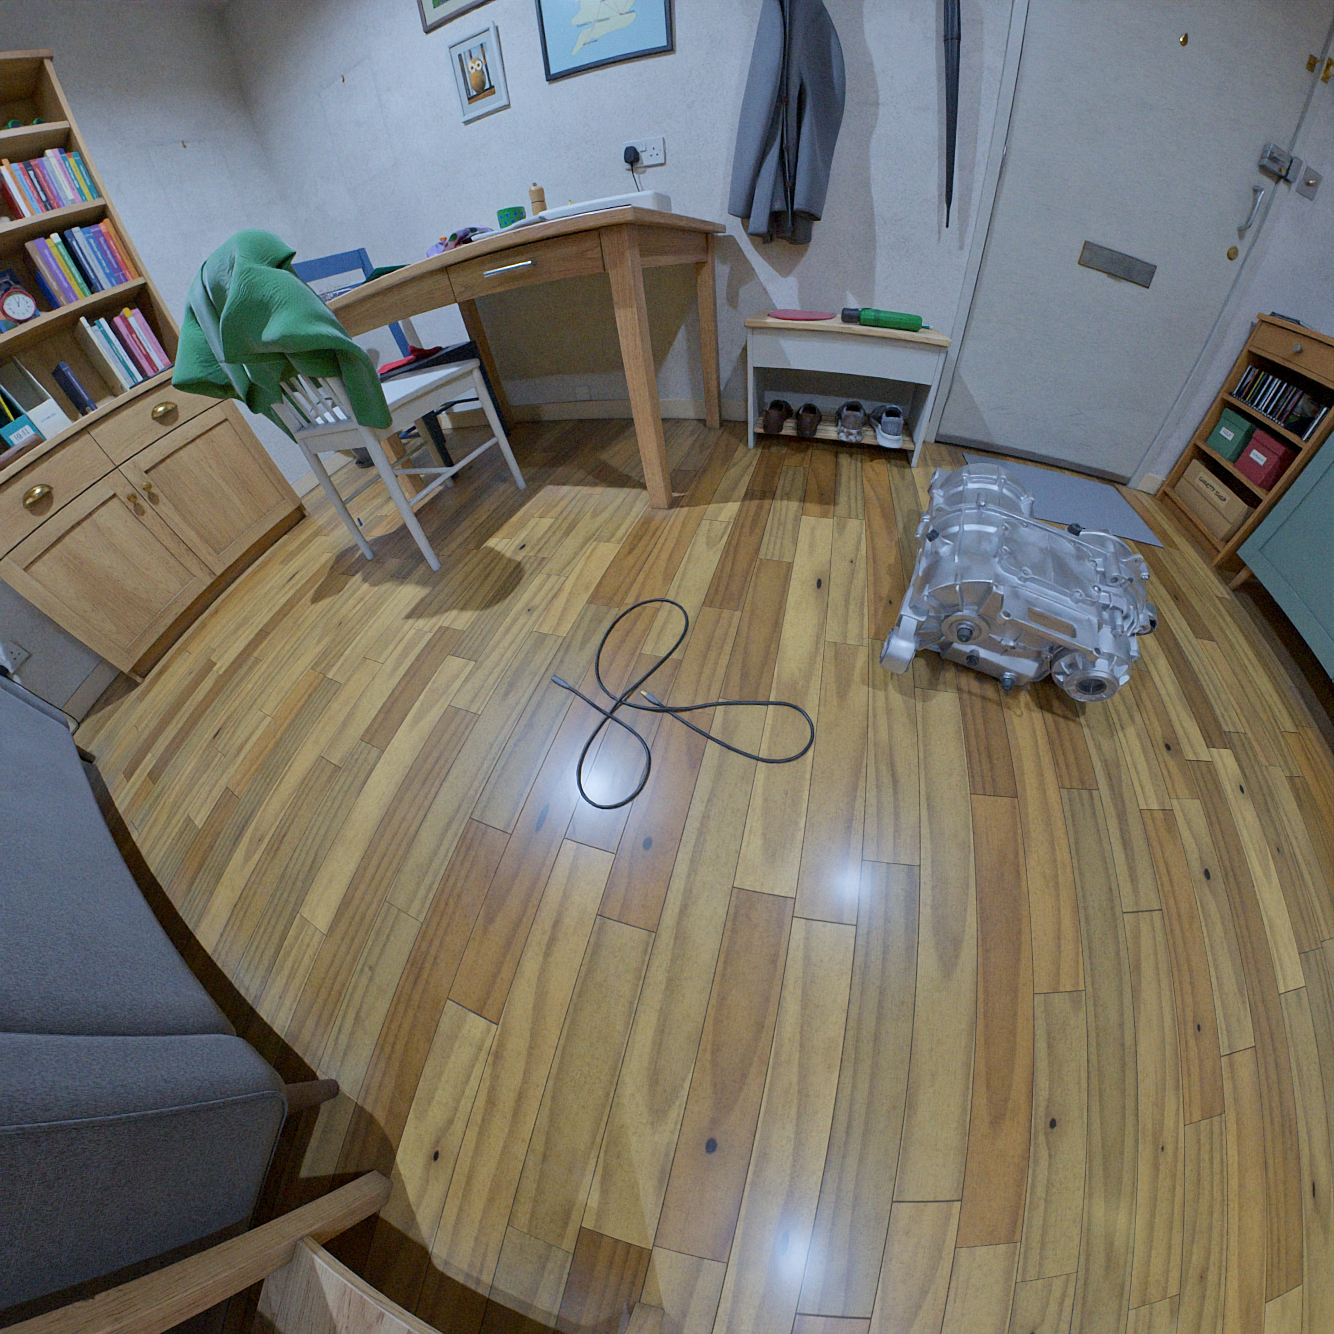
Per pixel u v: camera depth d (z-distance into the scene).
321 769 0.573
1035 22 0.372
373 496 1.318
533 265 0.635
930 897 0.482
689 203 0.959
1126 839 0.497
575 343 1.388
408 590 0.914
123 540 0.565
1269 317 0.628
